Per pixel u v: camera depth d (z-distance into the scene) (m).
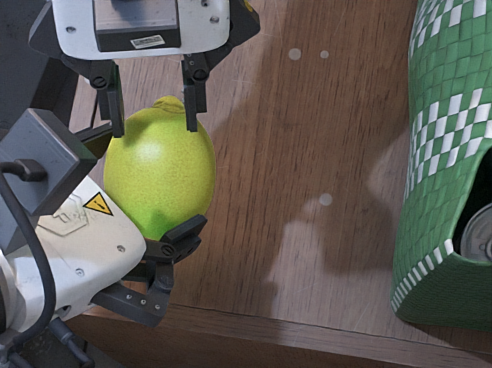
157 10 0.572
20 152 0.616
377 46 0.928
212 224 0.898
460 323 0.852
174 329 0.887
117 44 0.580
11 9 1.543
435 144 0.691
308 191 0.901
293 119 0.916
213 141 0.914
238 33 0.707
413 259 0.702
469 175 0.630
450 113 0.685
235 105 0.921
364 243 0.889
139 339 1.009
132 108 0.924
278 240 0.893
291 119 0.916
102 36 0.571
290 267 0.887
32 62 1.524
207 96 0.924
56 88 1.594
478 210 0.891
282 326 0.876
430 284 0.702
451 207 0.633
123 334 0.987
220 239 0.895
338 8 0.938
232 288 0.885
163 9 0.572
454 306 0.775
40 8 1.542
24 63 1.524
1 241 0.648
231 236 0.895
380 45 0.928
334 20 0.935
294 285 0.884
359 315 0.876
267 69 0.927
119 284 0.707
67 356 1.678
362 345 0.871
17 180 0.617
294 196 0.901
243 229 0.896
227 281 0.886
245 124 0.917
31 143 0.614
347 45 0.930
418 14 0.796
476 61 0.678
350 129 0.912
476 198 0.893
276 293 0.883
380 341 0.871
